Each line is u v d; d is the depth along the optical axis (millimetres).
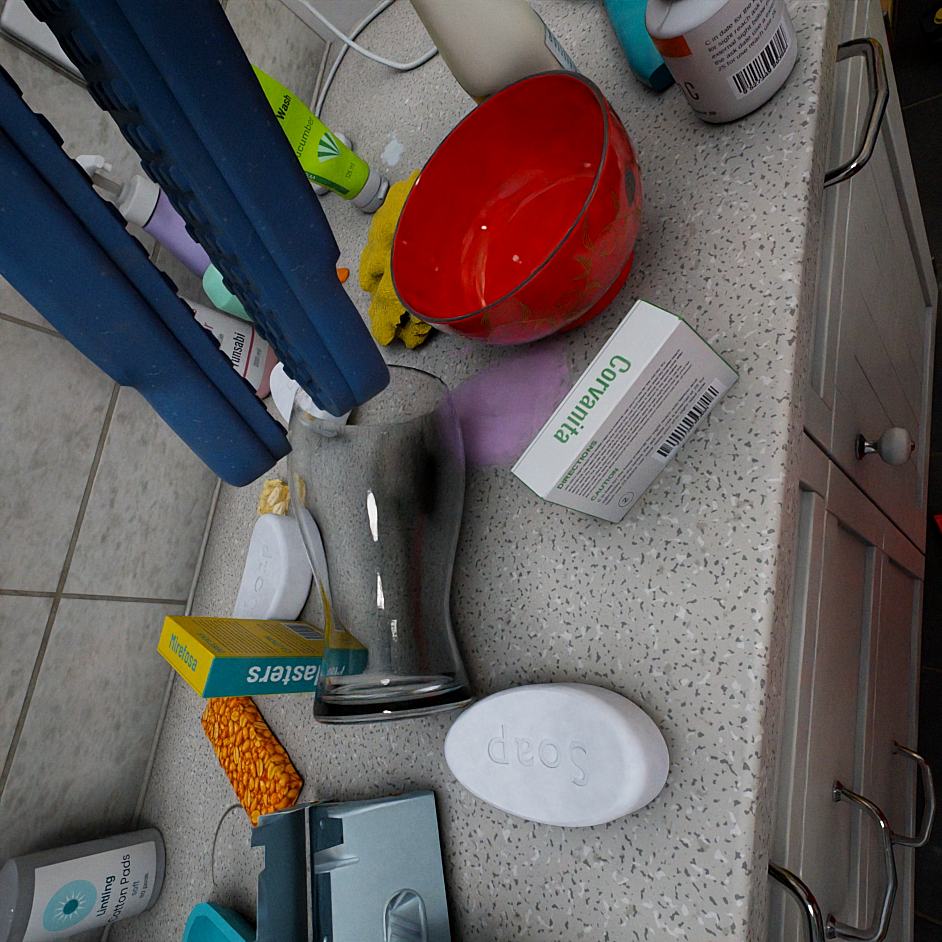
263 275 71
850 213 421
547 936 235
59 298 59
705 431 240
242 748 384
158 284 64
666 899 209
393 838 265
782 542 218
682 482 242
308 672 319
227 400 75
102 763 468
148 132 61
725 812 203
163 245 453
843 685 459
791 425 225
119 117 66
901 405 661
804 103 246
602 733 207
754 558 216
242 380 76
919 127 1002
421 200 303
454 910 266
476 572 305
